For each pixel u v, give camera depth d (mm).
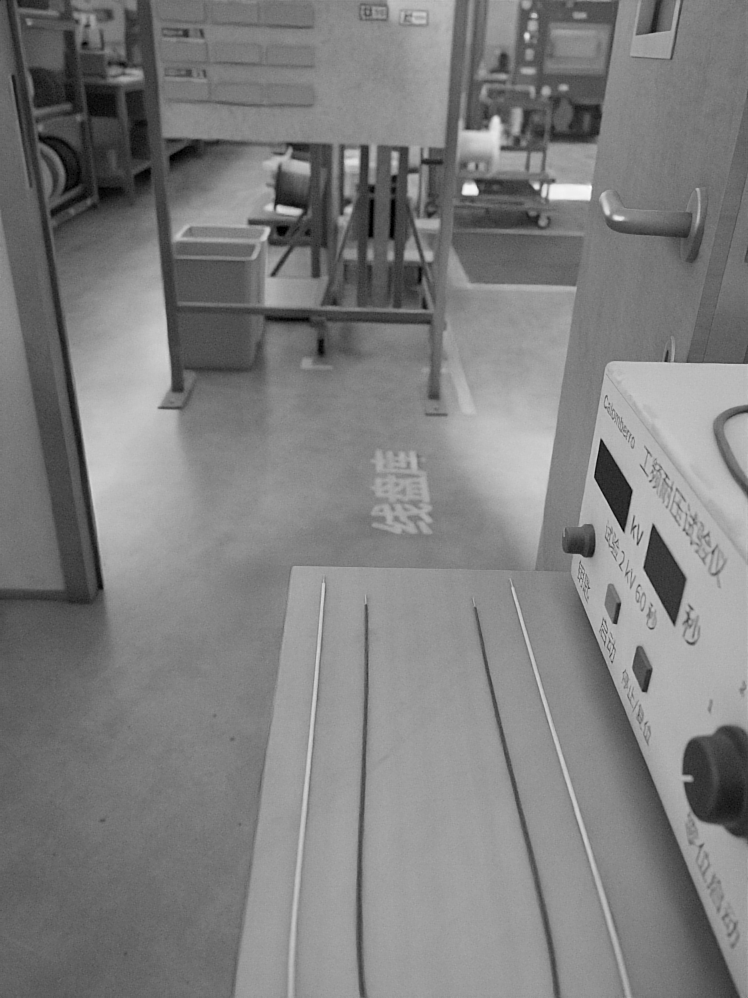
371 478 2535
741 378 503
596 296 1234
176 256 3094
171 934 1225
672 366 519
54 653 1770
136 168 6955
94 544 1921
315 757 454
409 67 2597
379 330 3868
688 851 383
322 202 5284
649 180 857
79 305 4061
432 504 2403
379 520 2311
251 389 3156
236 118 2659
